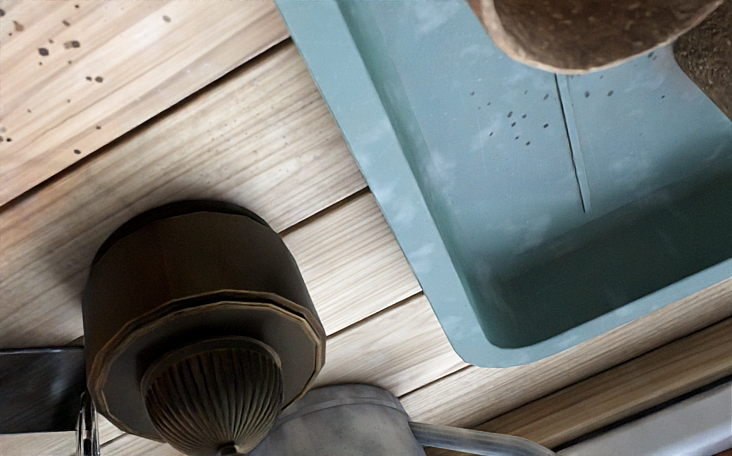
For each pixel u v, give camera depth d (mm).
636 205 343
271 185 301
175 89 262
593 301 335
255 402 252
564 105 293
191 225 278
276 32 253
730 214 326
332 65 213
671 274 325
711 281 326
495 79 279
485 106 287
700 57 267
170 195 295
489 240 343
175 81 259
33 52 242
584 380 455
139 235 282
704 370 424
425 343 399
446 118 288
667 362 437
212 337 260
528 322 343
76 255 308
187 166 286
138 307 255
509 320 345
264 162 292
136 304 257
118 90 258
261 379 257
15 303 321
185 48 251
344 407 395
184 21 244
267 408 257
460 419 464
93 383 273
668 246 332
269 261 273
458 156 303
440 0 251
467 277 348
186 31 247
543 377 447
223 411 248
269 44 256
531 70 279
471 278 351
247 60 260
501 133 298
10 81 248
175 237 274
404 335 391
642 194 340
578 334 336
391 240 337
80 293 324
